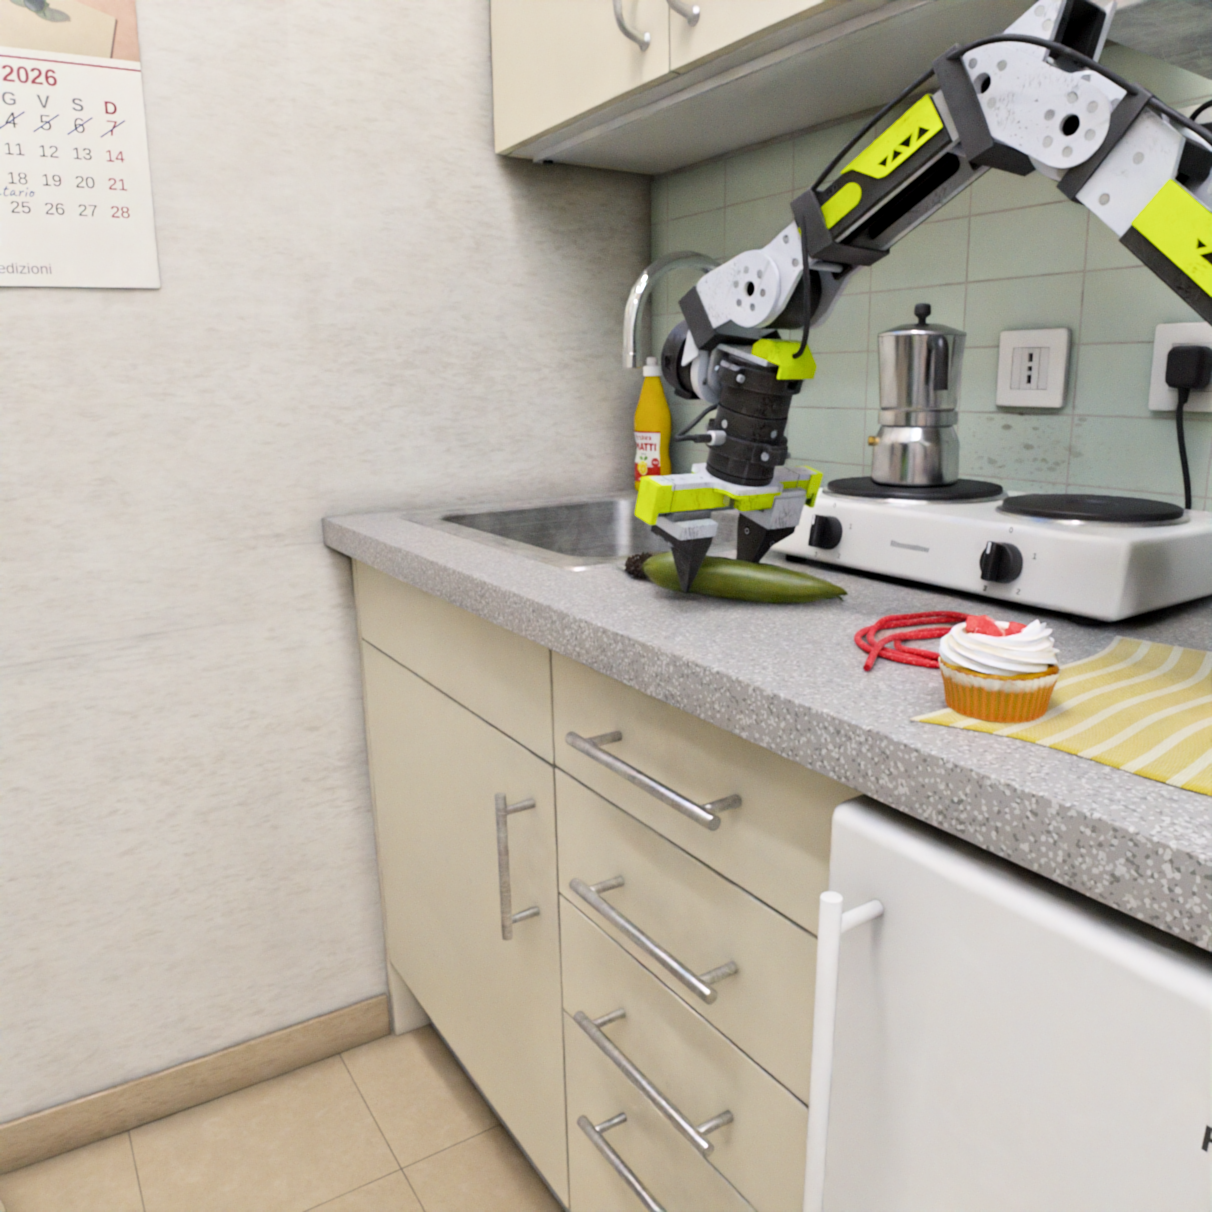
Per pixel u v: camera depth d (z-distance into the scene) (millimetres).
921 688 579
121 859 1310
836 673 612
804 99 1137
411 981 1467
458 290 1423
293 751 1420
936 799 481
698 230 1480
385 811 1448
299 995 1501
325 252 1306
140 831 1317
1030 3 831
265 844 1423
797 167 1285
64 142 1107
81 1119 1333
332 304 1325
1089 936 418
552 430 1558
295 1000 1498
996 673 505
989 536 782
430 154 1359
